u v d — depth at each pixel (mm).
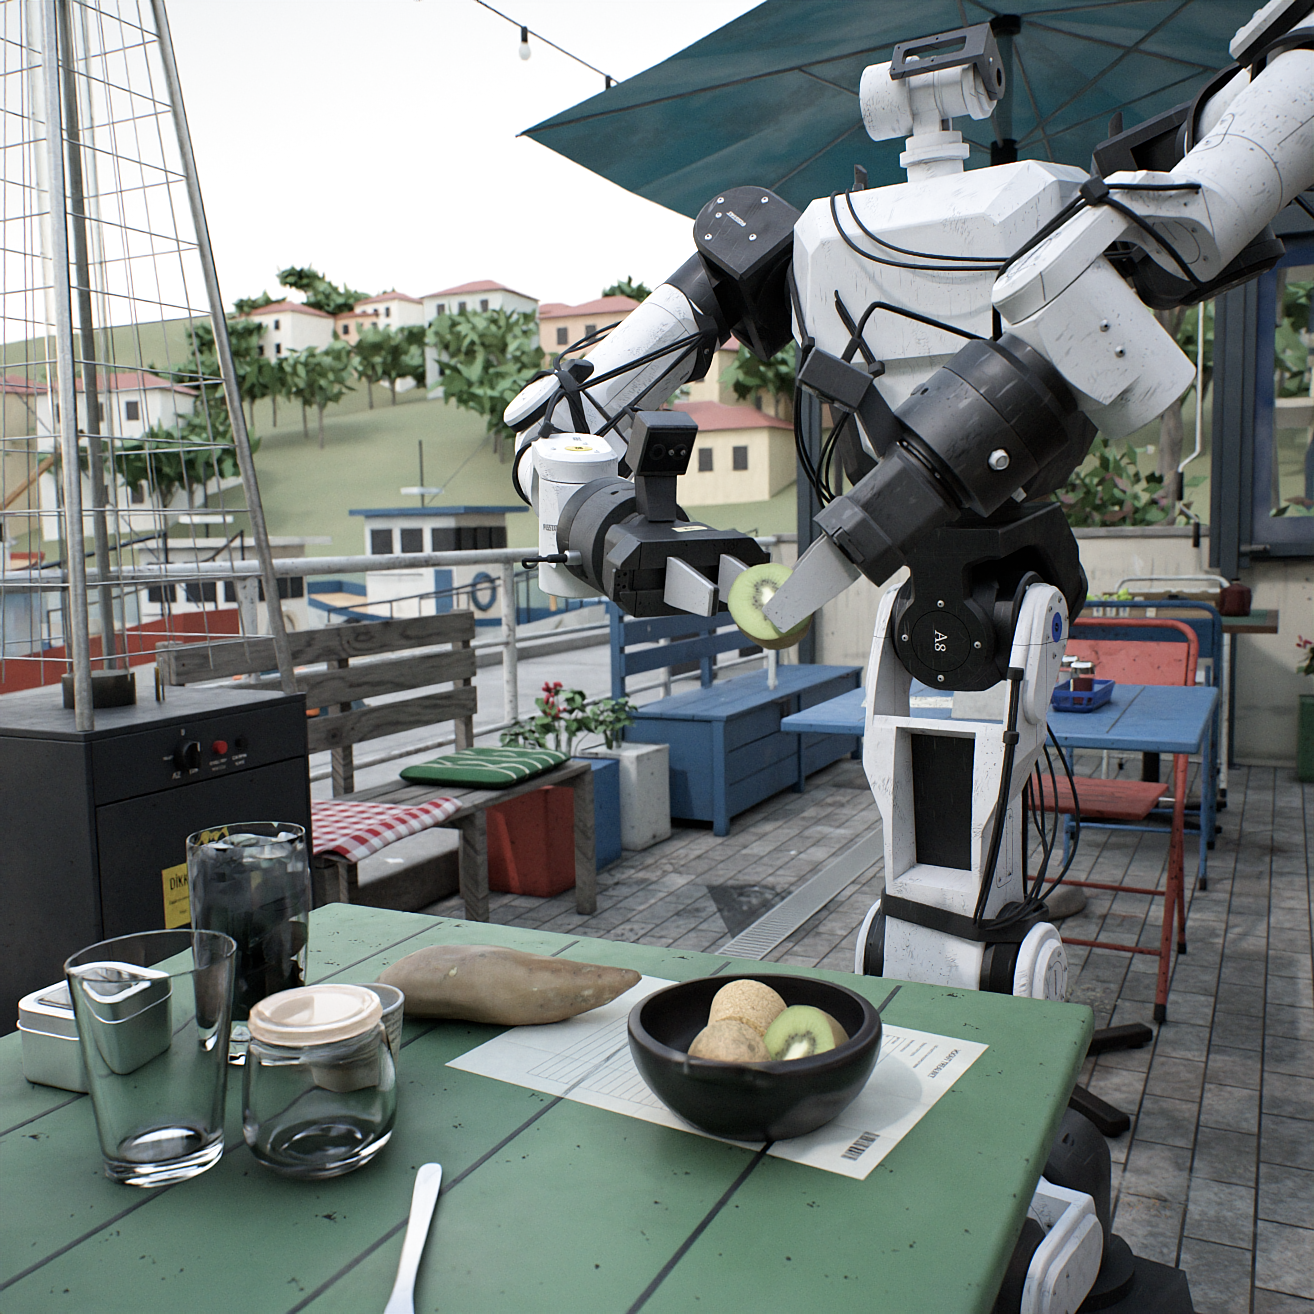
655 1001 816
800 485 6340
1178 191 762
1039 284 759
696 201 4277
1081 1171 1518
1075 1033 892
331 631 3227
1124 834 4478
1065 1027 901
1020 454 774
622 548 900
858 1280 605
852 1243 637
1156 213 761
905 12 3085
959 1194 681
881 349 1197
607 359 1317
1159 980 2821
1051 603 1263
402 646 3489
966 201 1131
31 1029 835
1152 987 3017
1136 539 5787
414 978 916
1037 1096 795
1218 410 5506
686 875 4068
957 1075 826
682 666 9343
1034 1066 838
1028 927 1273
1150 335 770
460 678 3739
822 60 3475
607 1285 606
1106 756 5214
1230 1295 1820
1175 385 774
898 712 1360
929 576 1264
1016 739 1220
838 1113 747
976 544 1228
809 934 3459
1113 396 773
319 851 2648
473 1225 660
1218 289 1100
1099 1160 1560
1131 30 3380
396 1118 783
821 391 798
